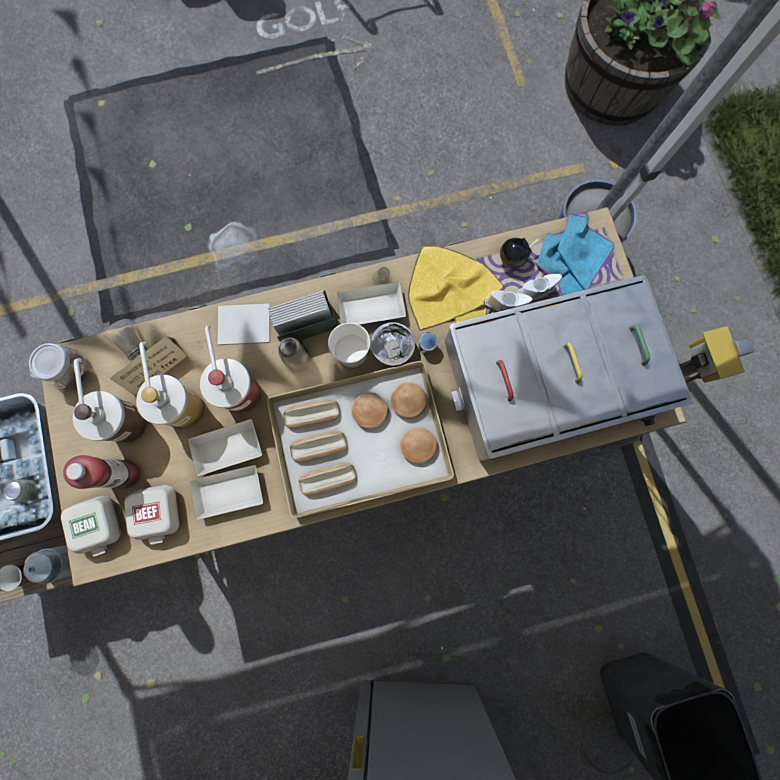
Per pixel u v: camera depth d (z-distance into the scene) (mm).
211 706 2143
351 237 2514
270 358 1607
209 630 2195
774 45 2727
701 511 2299
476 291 1648
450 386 1596
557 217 2541
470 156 2596
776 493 2315
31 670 2160
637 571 2252
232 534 1513
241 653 2180
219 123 2619
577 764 2115
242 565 2244
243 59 2685
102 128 2610
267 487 1538
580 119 2638
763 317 2460
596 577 2246
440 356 1612
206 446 1556
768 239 2530
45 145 2591
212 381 1340
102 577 1489
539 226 1691
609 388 1425
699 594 2232
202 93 2649
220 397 1408
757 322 2455
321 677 2167
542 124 2631
